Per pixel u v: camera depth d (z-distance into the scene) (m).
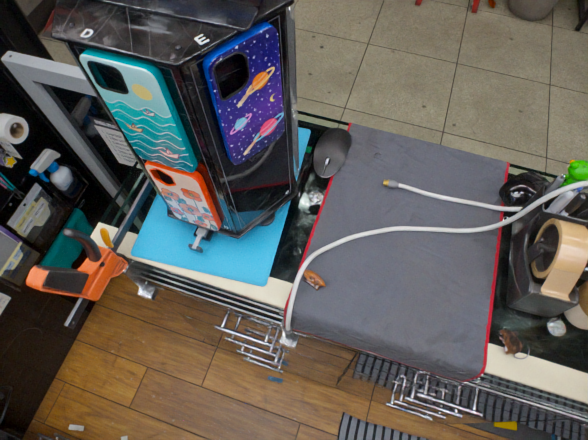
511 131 2.022
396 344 0.594
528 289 0.554
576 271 0.528
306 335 0.793
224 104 0.393
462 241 0.666
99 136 1.131
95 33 0.347
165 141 0.433
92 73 0.368
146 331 1.593
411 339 0.592
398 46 2.304
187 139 0.433
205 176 0.498
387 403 1.093
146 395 1.486
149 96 0.371
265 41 0.371
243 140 0.455
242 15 0.350
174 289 0.816
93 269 0.592
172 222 0.685
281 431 1.429
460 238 0.668
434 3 2.476
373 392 1.217
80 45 0.347
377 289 0.631
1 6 0.912
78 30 0.349
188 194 0.535
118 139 1.109
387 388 1.058
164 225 0.682
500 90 2.147
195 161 0.466
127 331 1.593
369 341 0.610
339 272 0.644
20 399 1.360
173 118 0.393
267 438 1.420
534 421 0.833
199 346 1.565
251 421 1.445
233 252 0.659
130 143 0.465
